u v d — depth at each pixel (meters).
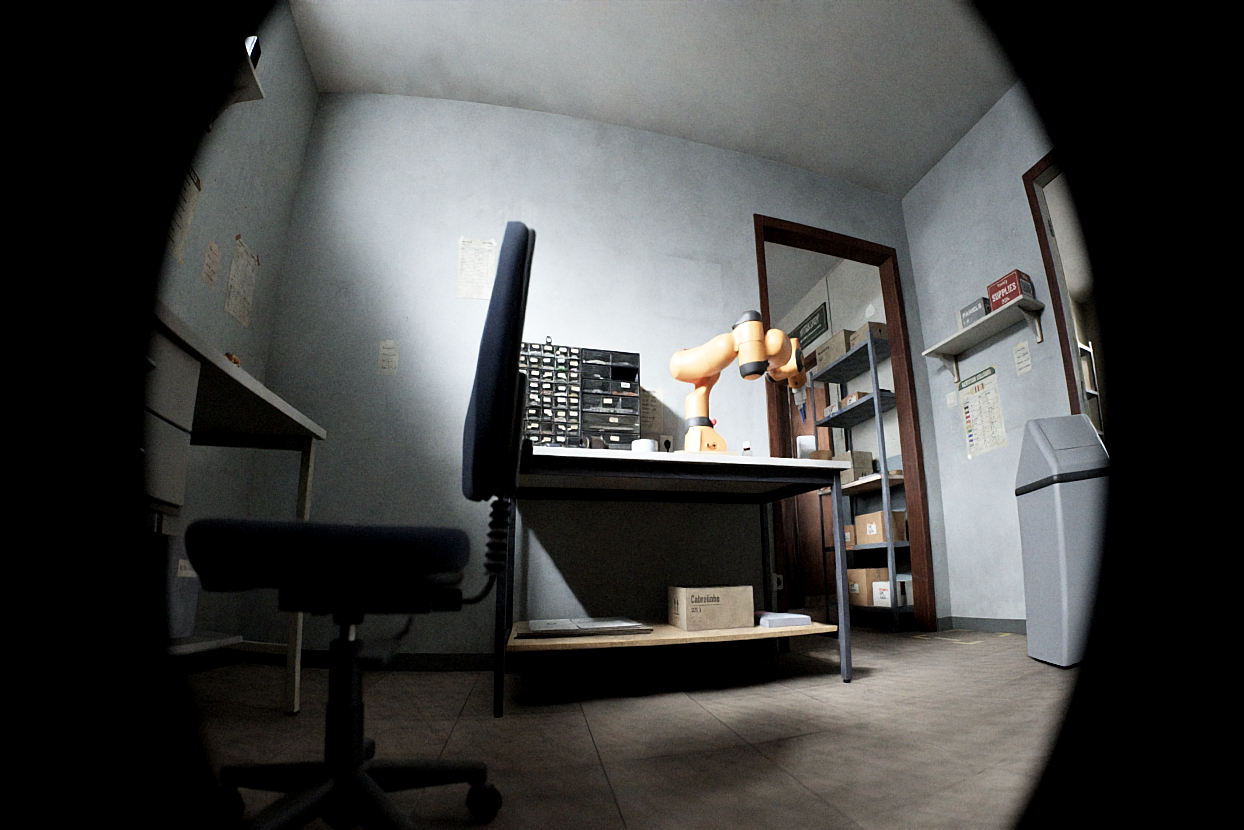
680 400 2.625
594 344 2.561
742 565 2.545
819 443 5.183
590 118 2.796
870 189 3.287
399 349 2.309
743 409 2.710
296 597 0.640
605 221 2.707
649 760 1.149
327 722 0.681
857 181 3.223
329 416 2.173
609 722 1.446
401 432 2.245
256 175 1.891
